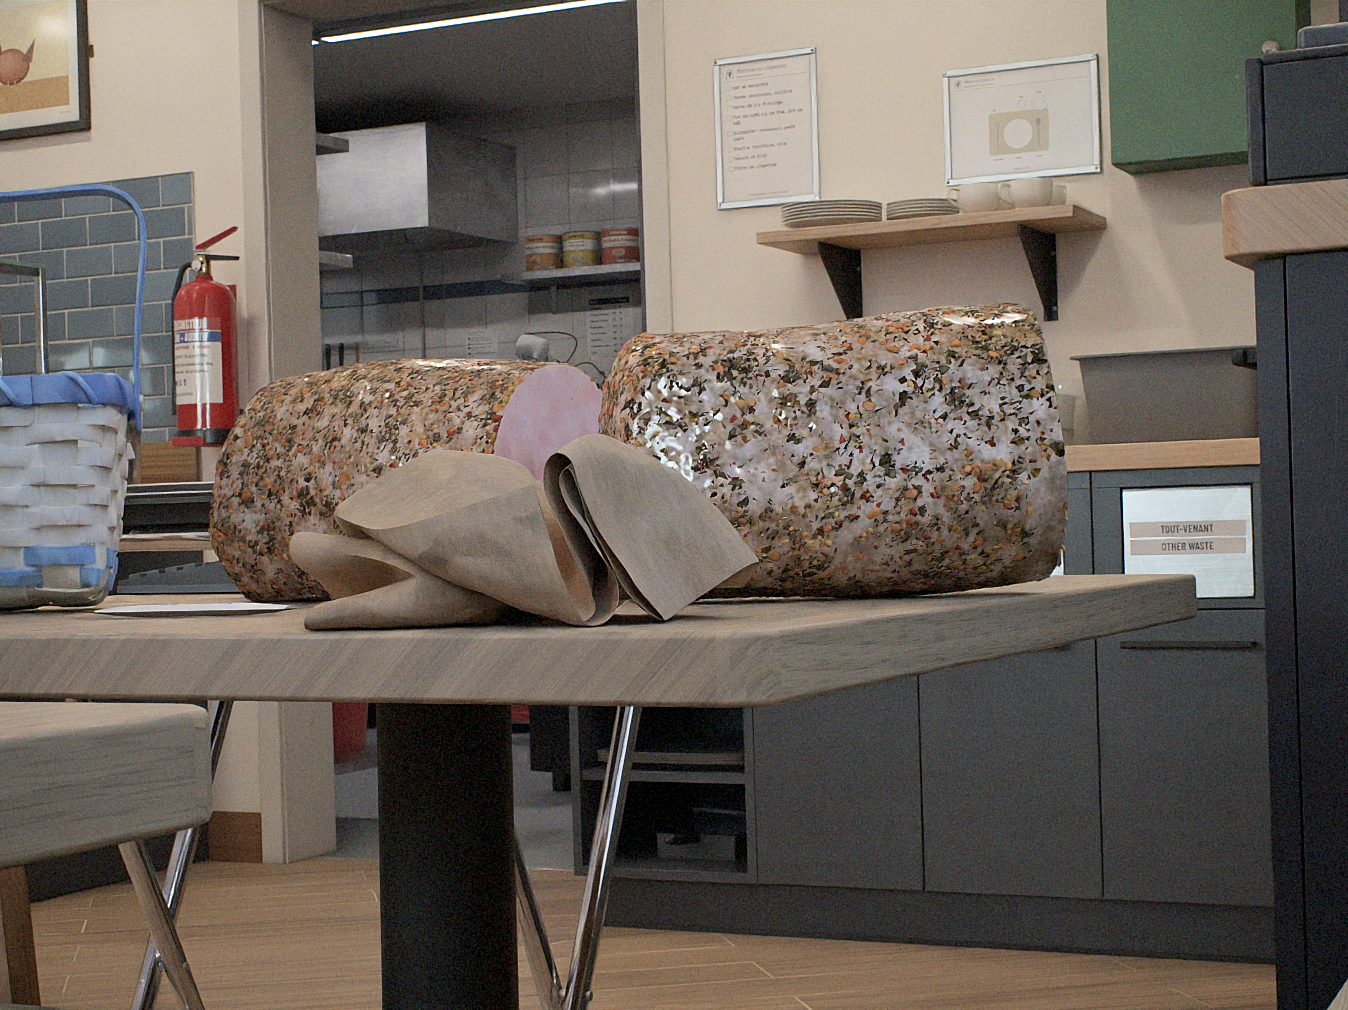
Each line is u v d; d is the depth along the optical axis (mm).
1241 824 3858
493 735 1259
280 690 906
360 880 5127
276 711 5408
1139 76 4352
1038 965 3939
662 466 935
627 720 1965
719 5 4900
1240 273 4420
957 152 4664
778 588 1103
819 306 4805
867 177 4756
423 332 9548
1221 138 4285
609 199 9177
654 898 4401
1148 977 3811
